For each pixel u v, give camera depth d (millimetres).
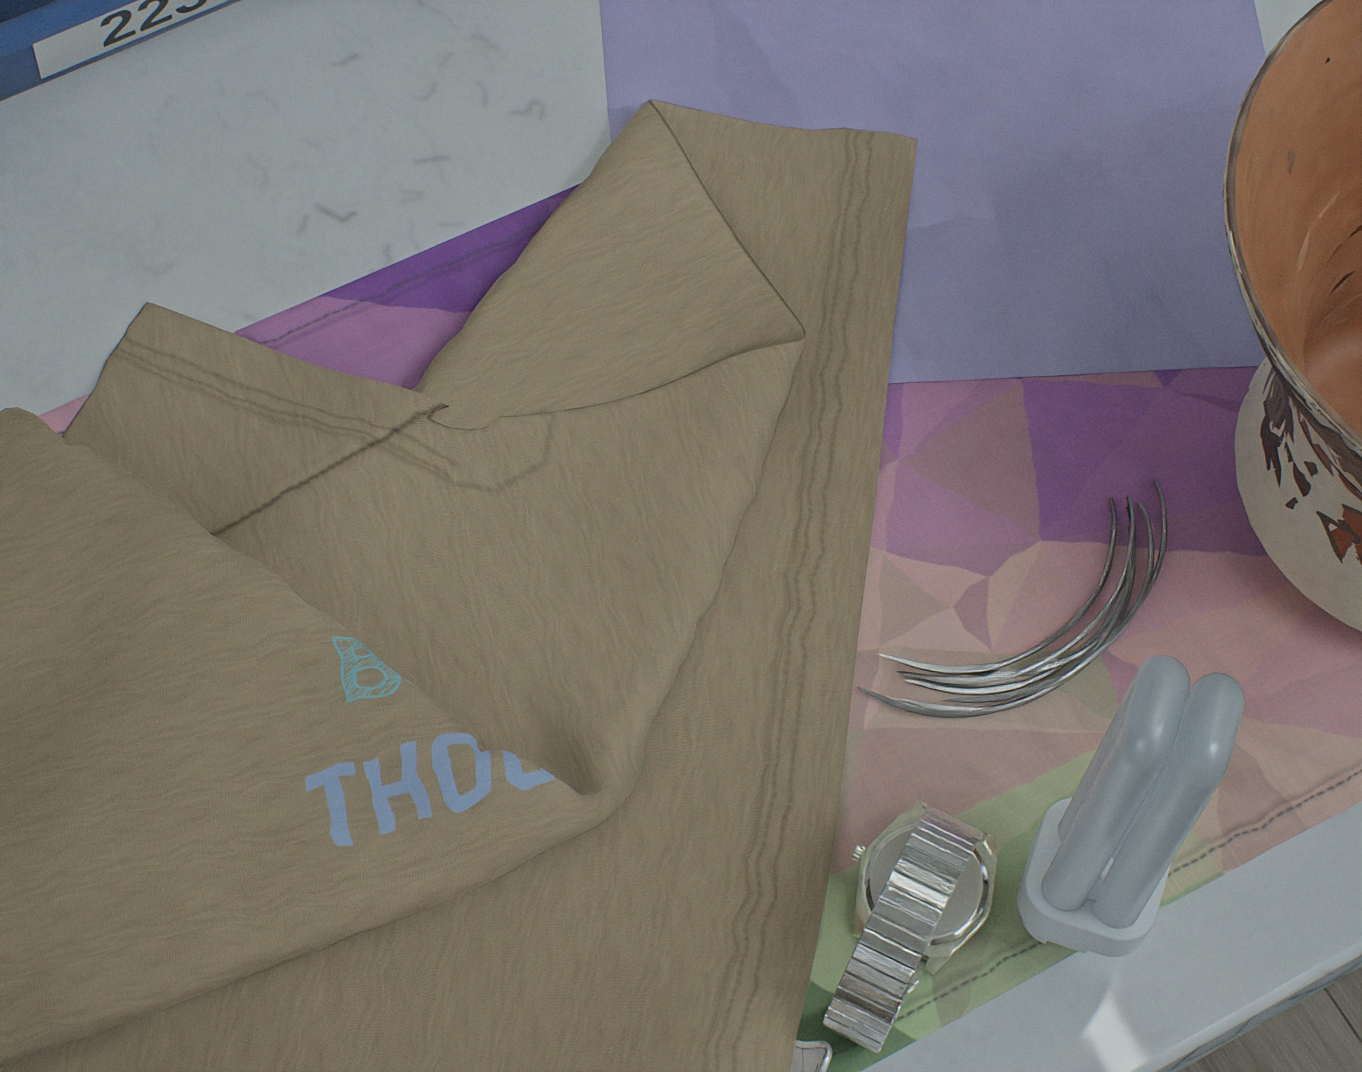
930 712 748
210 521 763
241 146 825
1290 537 746
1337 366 792
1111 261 819
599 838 727
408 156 826
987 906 714
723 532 758
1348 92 707
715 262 806
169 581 737
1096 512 781
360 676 723
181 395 782
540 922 716
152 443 774
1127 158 837
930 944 712
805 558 768
